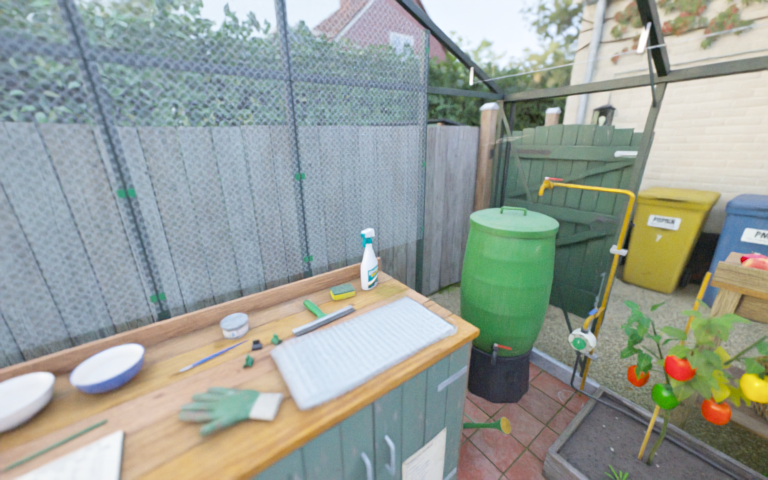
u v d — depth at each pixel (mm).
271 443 647
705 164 2796
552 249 1466
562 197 2348
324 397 759
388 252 2406
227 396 736
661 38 1085
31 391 773
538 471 1375
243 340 981
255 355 912
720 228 2799
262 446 641
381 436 844
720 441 1510
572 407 1688
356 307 1163
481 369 1726
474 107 4835
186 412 695
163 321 974
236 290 1760
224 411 696
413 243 2549
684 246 2619
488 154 2689
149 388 799
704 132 2766
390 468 881
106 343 892
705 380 945
